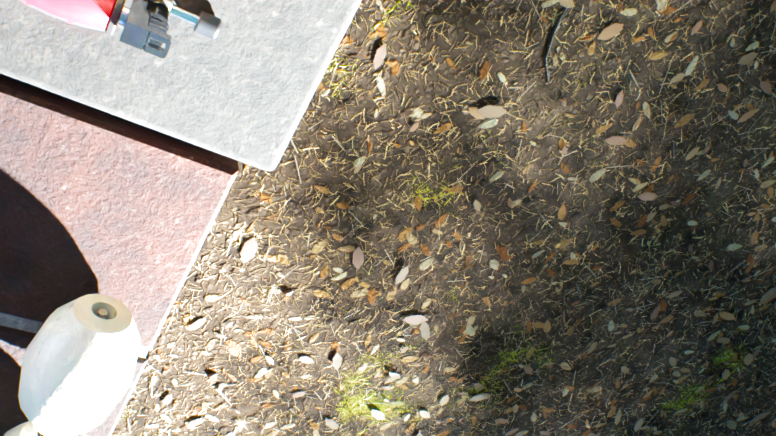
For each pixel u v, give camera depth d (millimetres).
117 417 689
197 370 1330
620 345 1550
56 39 489
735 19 1178
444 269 1329
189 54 514
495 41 1107
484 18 1083
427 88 1124
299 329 1330
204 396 1368
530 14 1095
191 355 1308
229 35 513
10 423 664
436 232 1279
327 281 1285
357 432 1516
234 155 564
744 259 1490
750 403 1772
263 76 534
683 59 1198
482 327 1431
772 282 1548
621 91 1202
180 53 512
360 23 1045
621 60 1173
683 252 1440
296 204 1185
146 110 529
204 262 1207
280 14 513
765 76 1253
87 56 499
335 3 517
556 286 1414
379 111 1128
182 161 561
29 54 490
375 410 1481
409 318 1369
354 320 1348
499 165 1231
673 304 1517
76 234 575
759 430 1845
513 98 1167
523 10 1090
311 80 544
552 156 1245
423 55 1093
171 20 498
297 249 1234
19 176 539
